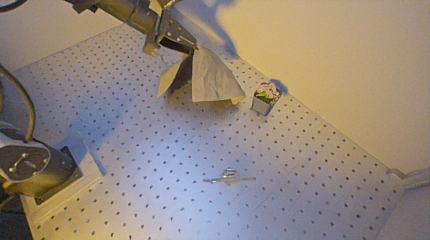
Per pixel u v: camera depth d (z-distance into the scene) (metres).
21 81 0.583
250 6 0.492
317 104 0.498
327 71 0.429
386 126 0.396
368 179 0.431
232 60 0.625
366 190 0.419
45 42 0.608
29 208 0.394
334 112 0.472
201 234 0.378
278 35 0.475
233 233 0.379
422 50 0.294
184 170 0.443
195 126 0.501
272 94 0.474
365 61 0.361
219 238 0.375
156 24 0.358
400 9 0.288
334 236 0.376
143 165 0.449
